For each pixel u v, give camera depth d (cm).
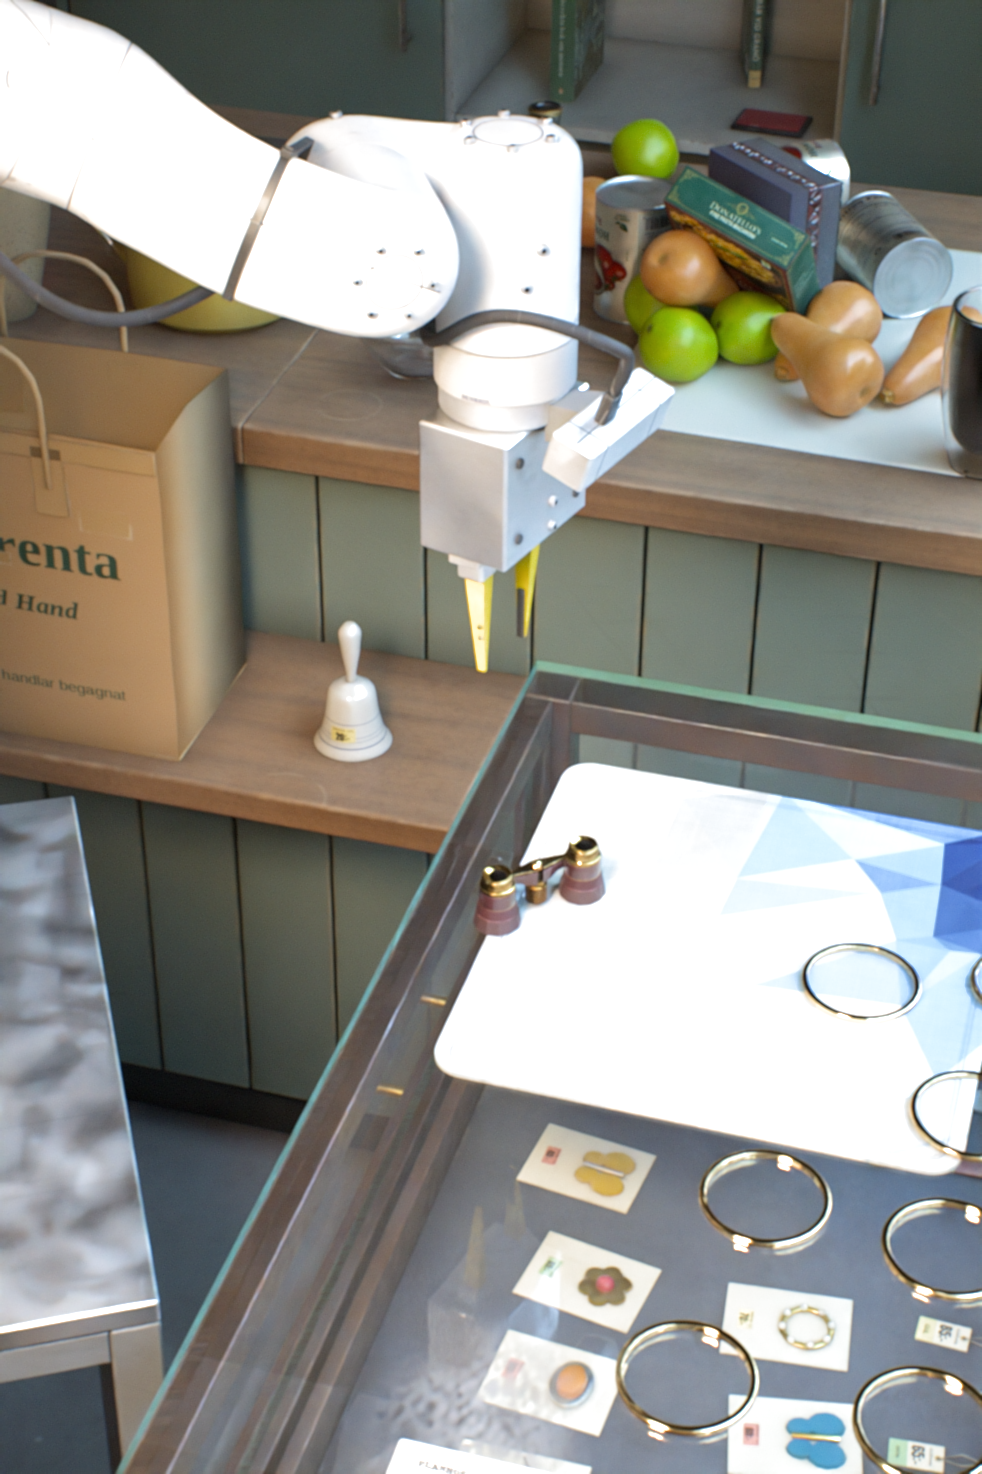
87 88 114.0
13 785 249.4
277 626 229.4
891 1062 144.1
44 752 213.3
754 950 152.3
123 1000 262.0
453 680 223.5
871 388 213.0
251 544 225.1
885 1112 140.7
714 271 217.4
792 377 220.2
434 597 222.7
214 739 215.3
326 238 115.3
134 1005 261.9
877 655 213.3
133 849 249.7
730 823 163.0
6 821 164.8
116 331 227.8
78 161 115.0
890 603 210.2
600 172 261.0
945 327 217.4
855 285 222.5
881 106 357.7
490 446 128.5
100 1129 141.0
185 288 224.2
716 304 222.8
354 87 378.5
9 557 205.7
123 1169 138.4
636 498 206.1
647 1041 145.3
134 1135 272.4
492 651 224.2
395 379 220.8
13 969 152.4
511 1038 145.3
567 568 217.1
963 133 356.6
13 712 214.6
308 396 217.8
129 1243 133.9
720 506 204.3
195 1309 252.0
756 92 388.7
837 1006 148.1
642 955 151.7
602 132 374.6
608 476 206.6
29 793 249.4
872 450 211.0
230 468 212.5
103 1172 138.2
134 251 225.8
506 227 122.7
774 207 225.0
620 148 254.2
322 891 245.8
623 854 160.1
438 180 123.5
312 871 244.8
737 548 211.3
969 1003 148.6
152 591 203.4
